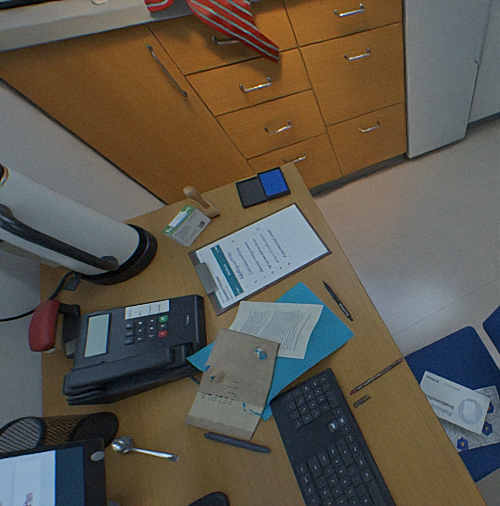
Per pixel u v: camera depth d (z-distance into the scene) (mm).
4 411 417
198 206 633
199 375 474
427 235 1522
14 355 462
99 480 325
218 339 463
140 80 843
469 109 1633
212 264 564
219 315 521
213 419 441
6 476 259
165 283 547
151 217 617
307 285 552
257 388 454
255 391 454
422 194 1651
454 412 669
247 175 1268
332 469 402
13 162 641
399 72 1233
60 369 473
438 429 446
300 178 678
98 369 396
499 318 579
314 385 453
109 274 527
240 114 1053
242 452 426
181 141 1027
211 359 457
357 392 467
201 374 474
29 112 763
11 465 265
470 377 744
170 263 567
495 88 1662
